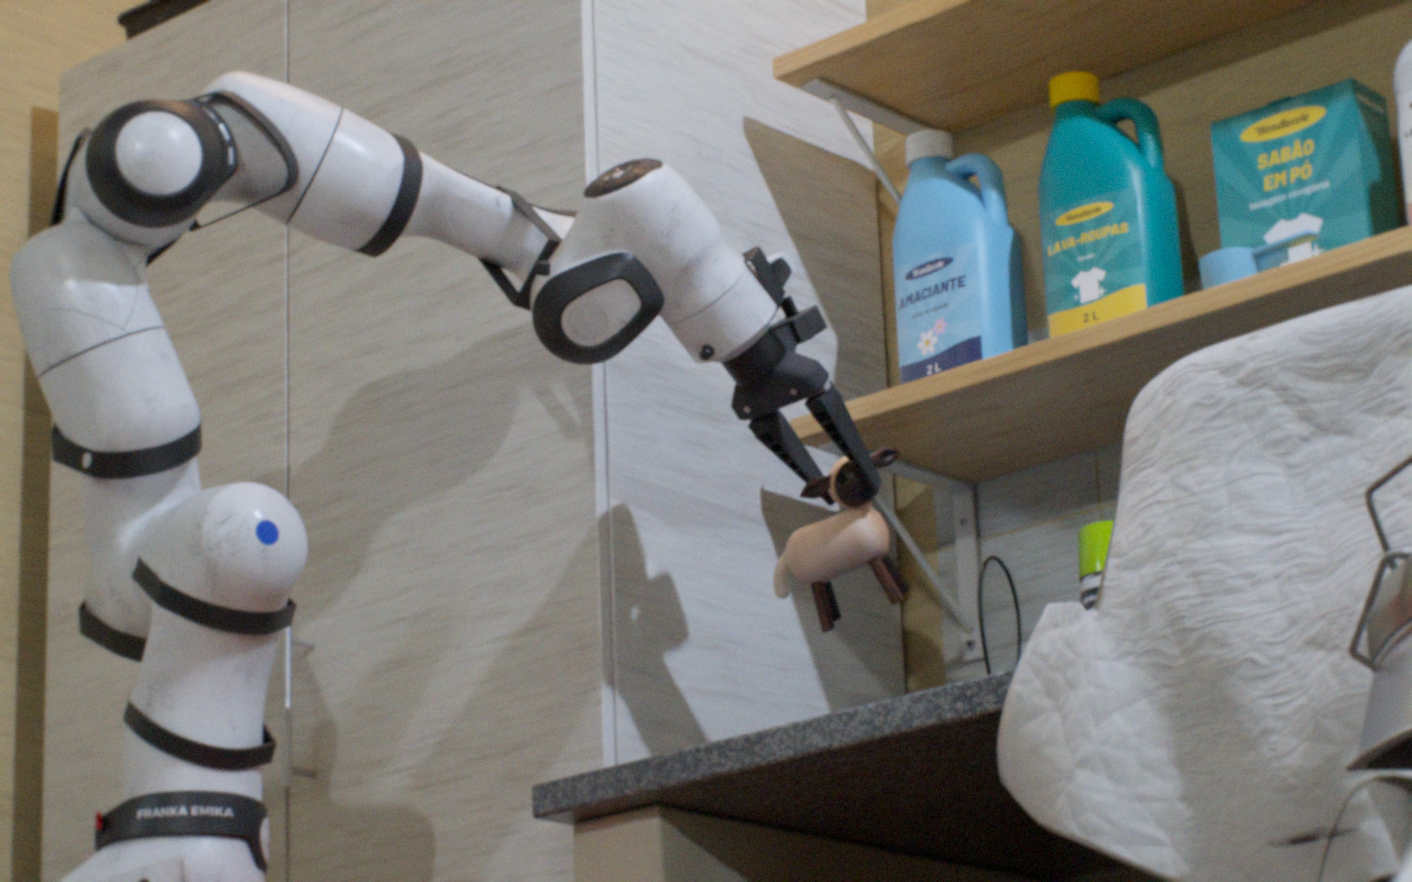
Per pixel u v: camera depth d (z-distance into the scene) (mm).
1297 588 2416
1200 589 2468
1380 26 3199
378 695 3253
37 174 3845
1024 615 3328
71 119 3787
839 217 3500
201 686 2697
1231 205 3102
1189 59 3340
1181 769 2453
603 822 2868
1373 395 2450
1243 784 2394
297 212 2849
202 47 3655
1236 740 2409
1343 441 2457
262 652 2726
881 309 3517
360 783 3243
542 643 3121
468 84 3355
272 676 3361
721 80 3404
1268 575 2438
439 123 3371
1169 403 2559
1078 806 2462
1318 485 2456
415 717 3212
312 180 2838
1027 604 3328
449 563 3226
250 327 3500
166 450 2762
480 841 3120
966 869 3130
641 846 2833
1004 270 3256
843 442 2975
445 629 3211
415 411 3304
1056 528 3324
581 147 3227
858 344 3472
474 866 3118
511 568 3169
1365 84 3196
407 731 3215
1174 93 3344
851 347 3462
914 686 3402
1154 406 2575
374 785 3230
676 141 3326
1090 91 3229
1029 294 3411
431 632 3223
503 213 2985
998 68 3365
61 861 3519
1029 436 3264
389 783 3217
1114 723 2476
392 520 3293
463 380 3268
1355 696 2327
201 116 2767
